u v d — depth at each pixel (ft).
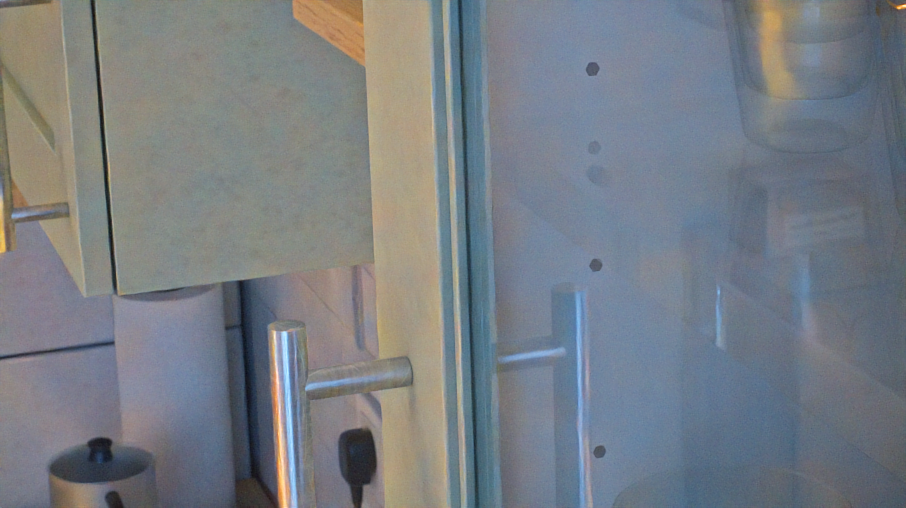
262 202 4.663
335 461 7.446
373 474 6.863
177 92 4.552
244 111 4.604
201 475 7.939
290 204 4.682
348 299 7.041
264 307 8.170
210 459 7.948
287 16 4.581
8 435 8.258
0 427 8.242
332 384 2.387
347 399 7.200
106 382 8.321
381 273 2.481
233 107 4.595
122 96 4.520
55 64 4.595
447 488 2.346
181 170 4.595
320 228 4.715
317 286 7.394
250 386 8.671
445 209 2.267
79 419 8.325
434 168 2.255
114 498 7.118
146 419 7.872
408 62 2.293
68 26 4.458
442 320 2.297
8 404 8.229
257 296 8.258
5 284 8.116
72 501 7.184
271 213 4.675
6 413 8.236
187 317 7.777
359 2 4.258
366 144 4.700
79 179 4.541
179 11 4.512
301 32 4.598
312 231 4.712
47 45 4.669
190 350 7.810
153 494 7.293
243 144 4.620
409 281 2.383
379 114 2.414
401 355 2.445
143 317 7.766
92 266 4.594
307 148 4.663
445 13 2.204
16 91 5.325
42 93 5.020
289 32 4.591
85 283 4.598
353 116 4.676
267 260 4.698
